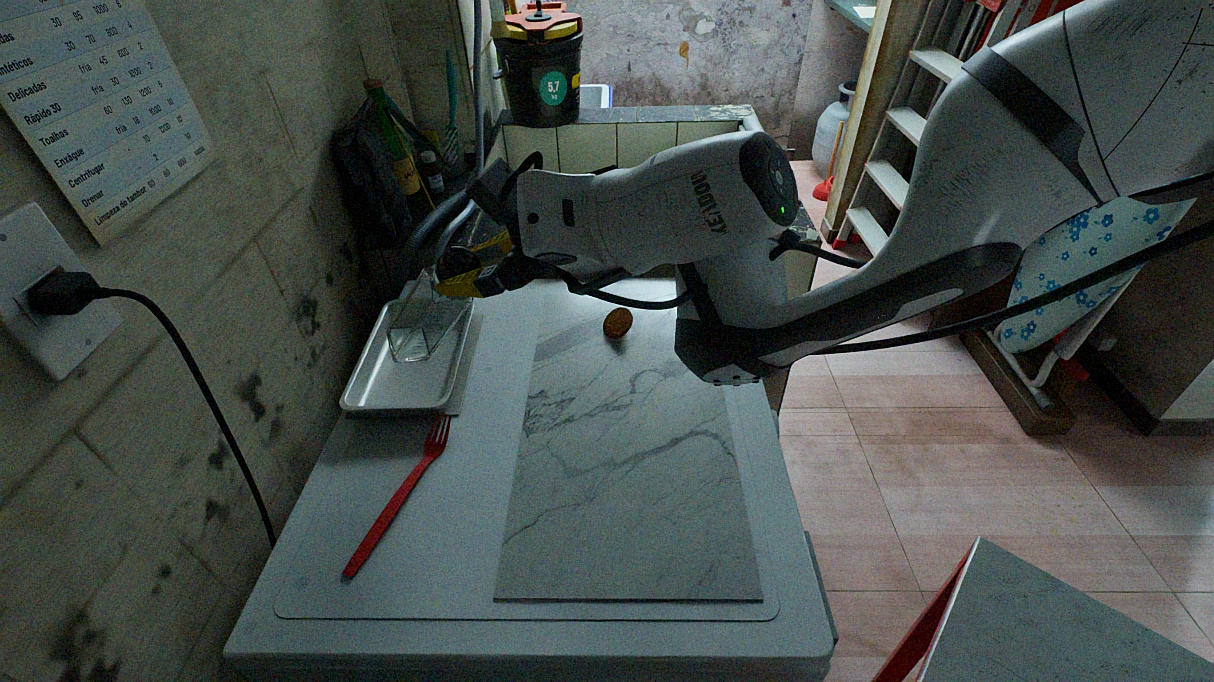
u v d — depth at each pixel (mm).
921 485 1614
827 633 518
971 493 1590
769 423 710
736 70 3003
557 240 423
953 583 786
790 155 3291
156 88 549
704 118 1417
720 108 1469
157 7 559
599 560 574
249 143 695
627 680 537
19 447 427
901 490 1603
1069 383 1824
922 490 1601
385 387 766
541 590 552
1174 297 1633
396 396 752
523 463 668
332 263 889
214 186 635
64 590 460
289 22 781
